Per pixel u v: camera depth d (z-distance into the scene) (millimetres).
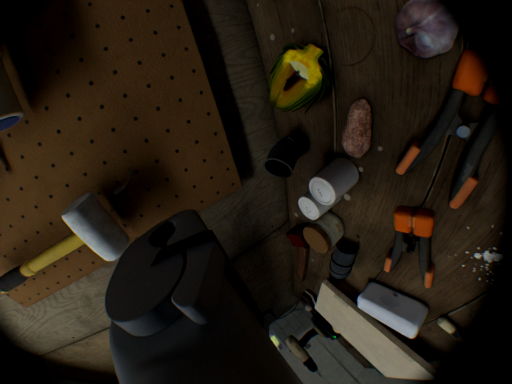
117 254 199
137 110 209
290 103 220
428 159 129
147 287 52
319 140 281
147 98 209
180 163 273
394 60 114
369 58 136
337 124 231
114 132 203
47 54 113
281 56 205
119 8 134
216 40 238
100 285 294
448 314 125
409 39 76
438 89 90
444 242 131
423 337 173
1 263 140
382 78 137
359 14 112
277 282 736
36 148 147
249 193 412
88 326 307
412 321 158
